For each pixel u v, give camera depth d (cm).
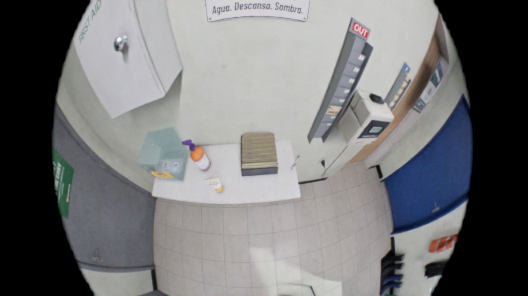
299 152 87.4
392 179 132.6
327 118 55.7
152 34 14.7
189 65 33.1
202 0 18.4
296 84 44.3
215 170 62.4
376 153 140.7
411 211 75.6
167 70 24.4
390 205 128.3
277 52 34.2
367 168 162.3
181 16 19.9
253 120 58.5
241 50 32.8
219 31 26.9
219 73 38.0
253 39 30.4
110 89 14.5
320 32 28.0
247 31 28.3
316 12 23.0
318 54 34.2
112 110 19.8
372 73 36.3
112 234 37.1
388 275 63.0
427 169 55.4
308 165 108.9
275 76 41.3
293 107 53.8
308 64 37.5
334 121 56.6
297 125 63.8
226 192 57.3
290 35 29.7
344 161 114.5
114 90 15.6
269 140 60.4
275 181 60.9
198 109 49.0
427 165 56.0
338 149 90.5
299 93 47.8
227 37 28.9
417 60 18.6
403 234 73.9
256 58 35.5
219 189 53.0
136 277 42.3
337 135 74.2
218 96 45.6
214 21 24.0
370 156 154.8
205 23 24.0
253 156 58.2
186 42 26.7
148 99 23.3
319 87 45.3
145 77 18.4
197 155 51.3
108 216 39.7
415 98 55.3
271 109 54.0
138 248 68.7
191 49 29.0
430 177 47.4
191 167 62.3
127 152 66.2
